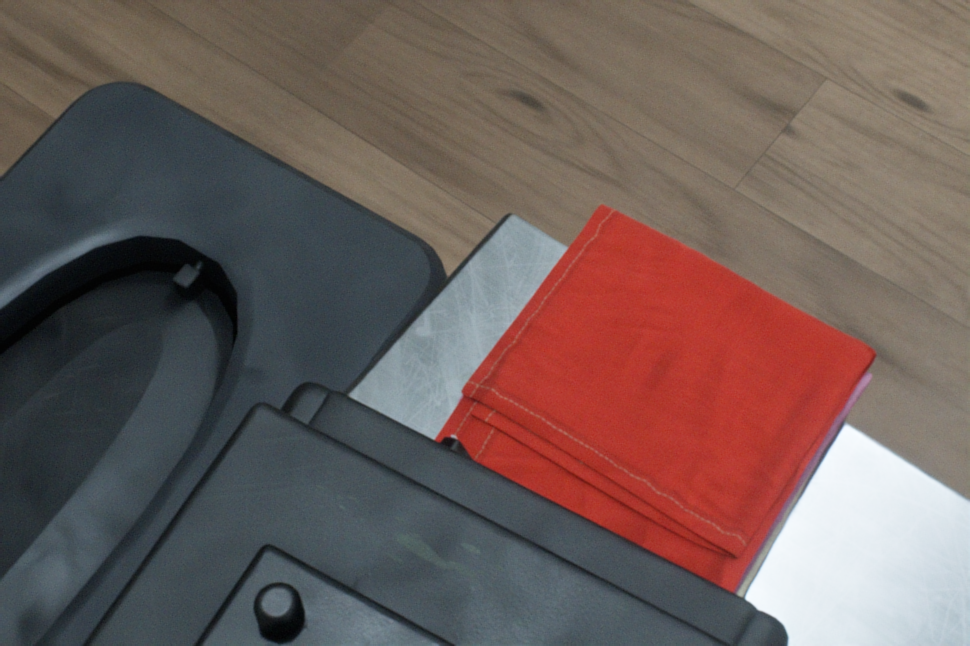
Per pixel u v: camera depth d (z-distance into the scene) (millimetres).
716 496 830
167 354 1063
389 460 676
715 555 815
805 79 2037
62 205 1095
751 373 863
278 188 1094
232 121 2045
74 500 1016
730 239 1929
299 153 2016
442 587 635
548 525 659
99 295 1093
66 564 998
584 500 836
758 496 823
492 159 1999
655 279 893
